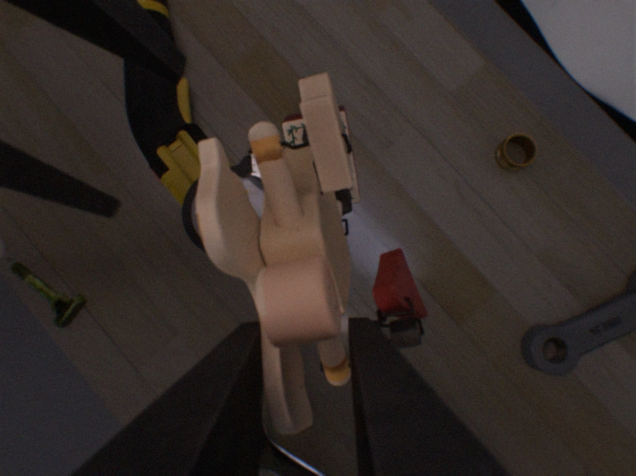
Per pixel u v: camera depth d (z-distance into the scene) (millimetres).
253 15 488
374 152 472
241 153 472
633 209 464
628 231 462
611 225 463
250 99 478
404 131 474
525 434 441
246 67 482
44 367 451
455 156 471
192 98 478
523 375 447
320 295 134
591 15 420
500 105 477
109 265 459
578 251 460
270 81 480
